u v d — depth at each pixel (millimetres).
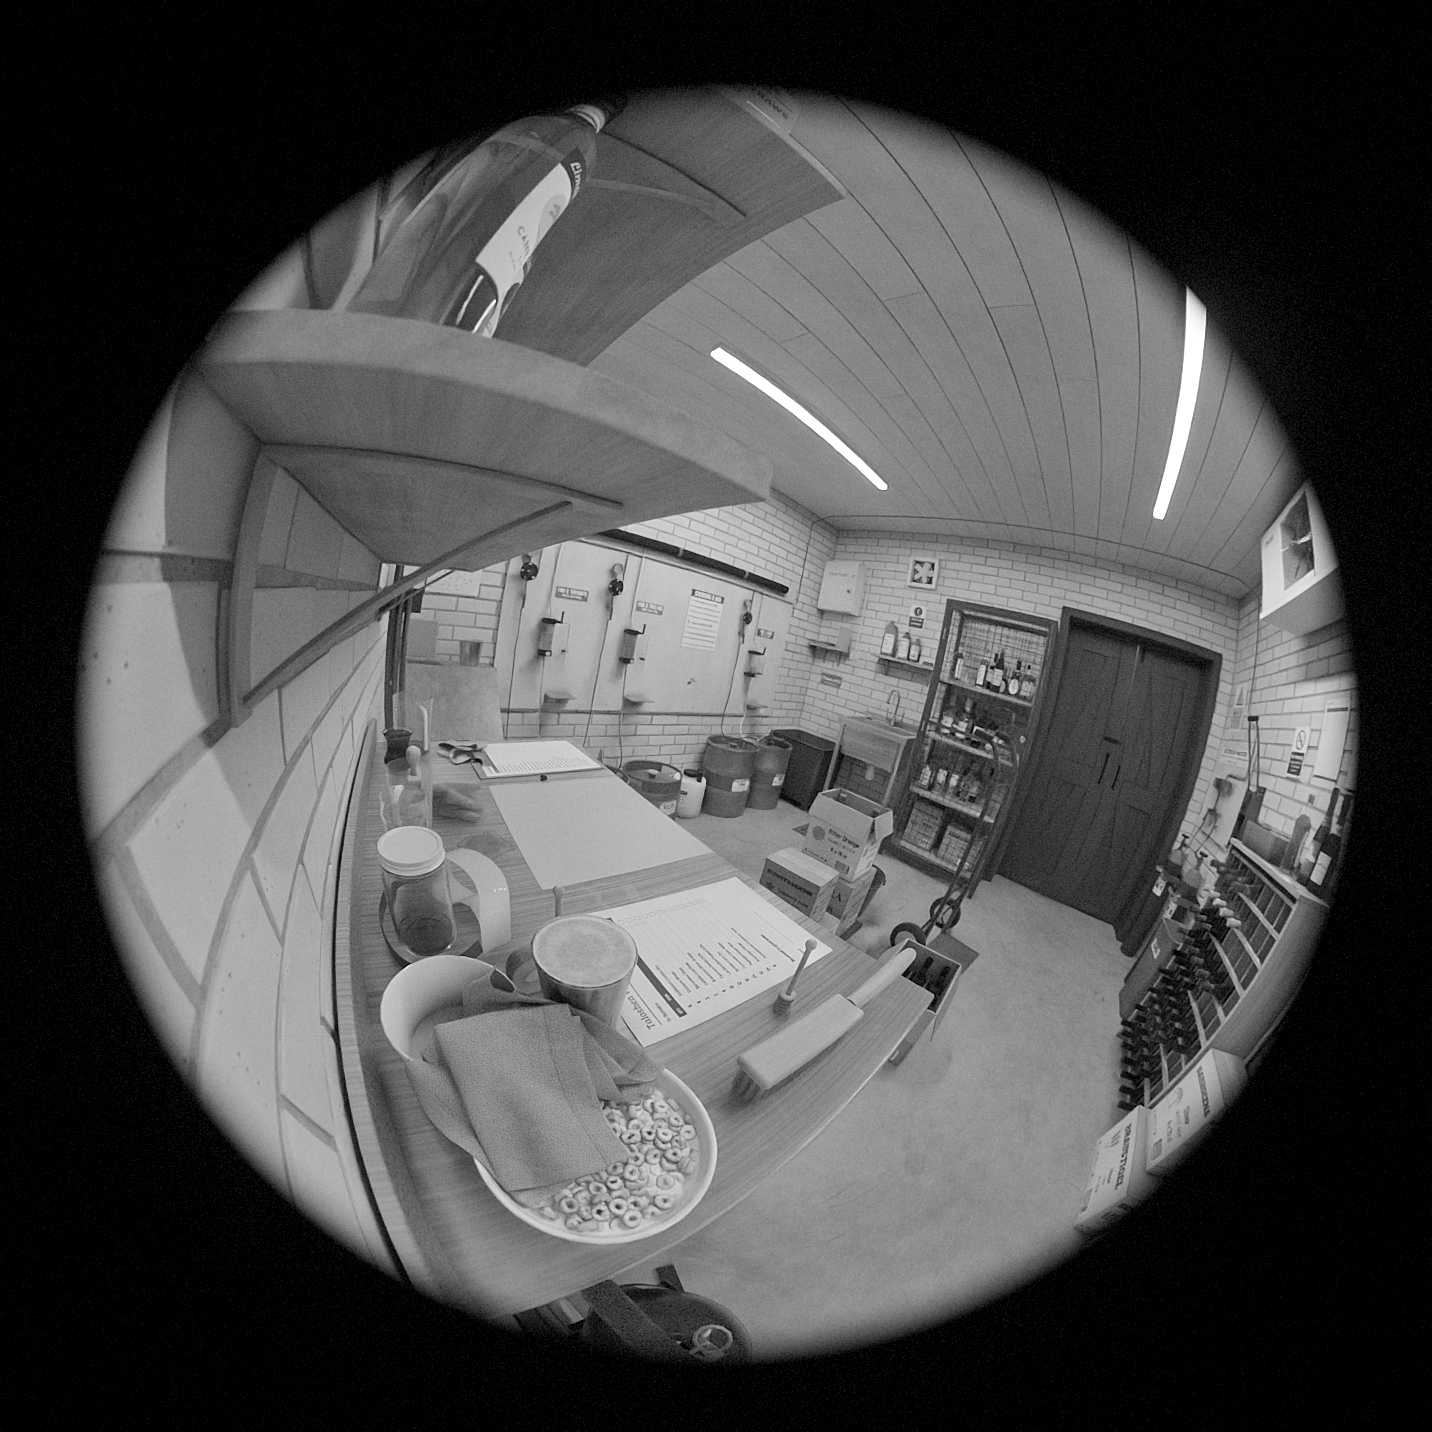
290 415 62
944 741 2502
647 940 456
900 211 360
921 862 2545
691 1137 184
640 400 119
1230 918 459
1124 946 1501
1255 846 502
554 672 2203
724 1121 232
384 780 632
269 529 118
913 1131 732
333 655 359
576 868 571
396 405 82
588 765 989
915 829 2751
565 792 816
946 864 2486
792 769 3428
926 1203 458
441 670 1533
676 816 2853
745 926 520
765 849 2618
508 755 925
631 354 1319
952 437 1441
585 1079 202
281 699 185
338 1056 139
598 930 303
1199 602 1275
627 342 1223
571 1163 133
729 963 442
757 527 2888
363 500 194
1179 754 1559
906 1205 467
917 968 1321
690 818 2860
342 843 375
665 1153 167
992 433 1262
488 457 143
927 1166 589
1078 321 431
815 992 409
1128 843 1843
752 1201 532
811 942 355
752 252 654
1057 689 2273
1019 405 983
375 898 359
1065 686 2279
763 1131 224
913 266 551
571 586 2113
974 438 1368
